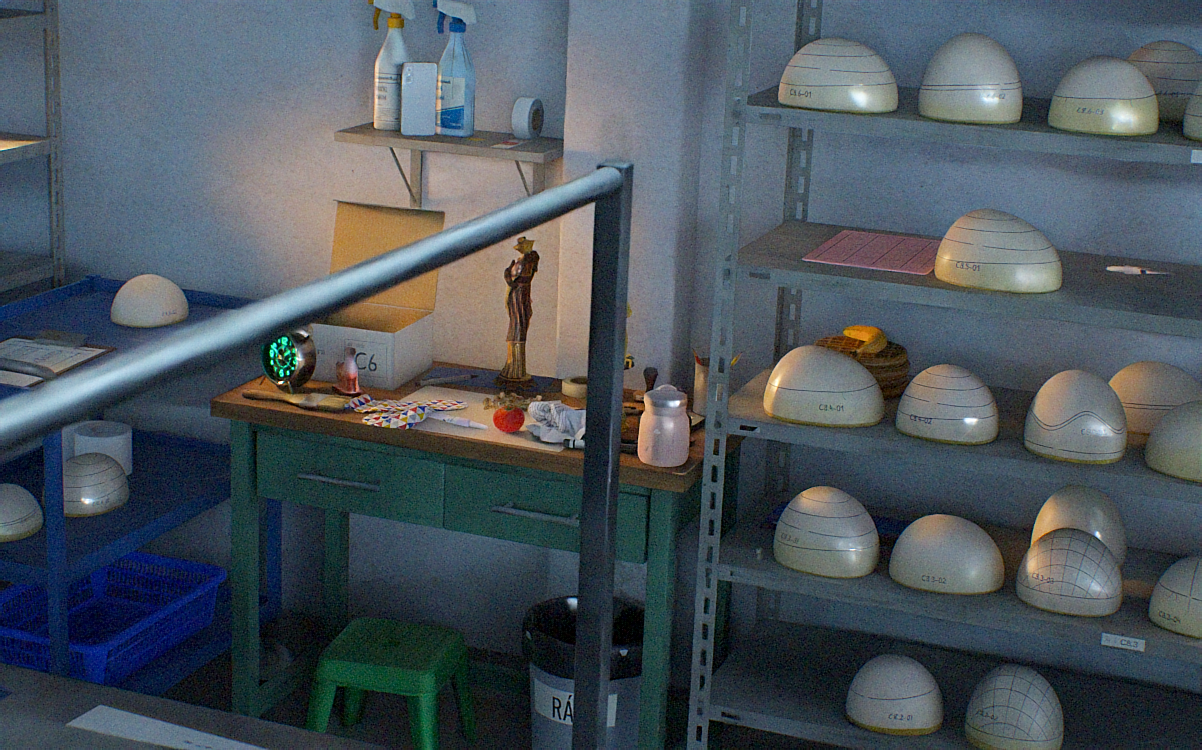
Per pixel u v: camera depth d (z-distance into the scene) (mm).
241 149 4398
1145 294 3362
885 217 3912
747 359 4084
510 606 4420
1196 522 3830
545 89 4107
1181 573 3376
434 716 4012
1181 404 3347
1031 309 3291
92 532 3950
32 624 4285
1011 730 3500
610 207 2011
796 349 3549
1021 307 3296
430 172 4245
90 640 4272
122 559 4775
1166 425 3317
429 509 3777
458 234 1664
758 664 3856
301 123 4329
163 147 4469
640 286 4002
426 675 3994
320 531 4554
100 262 4601
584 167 3986
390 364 3957
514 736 4322
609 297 2034
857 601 3521
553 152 3969
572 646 3836
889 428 3502
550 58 4087
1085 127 3226
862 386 3498
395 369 3966
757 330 4062
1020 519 3954
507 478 3701
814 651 3928
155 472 4319
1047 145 3221
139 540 3912
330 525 4314
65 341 3987
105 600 4486
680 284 4011
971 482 3973
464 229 1678
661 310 3997
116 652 4217
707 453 3557
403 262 1567
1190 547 3846
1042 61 3735
